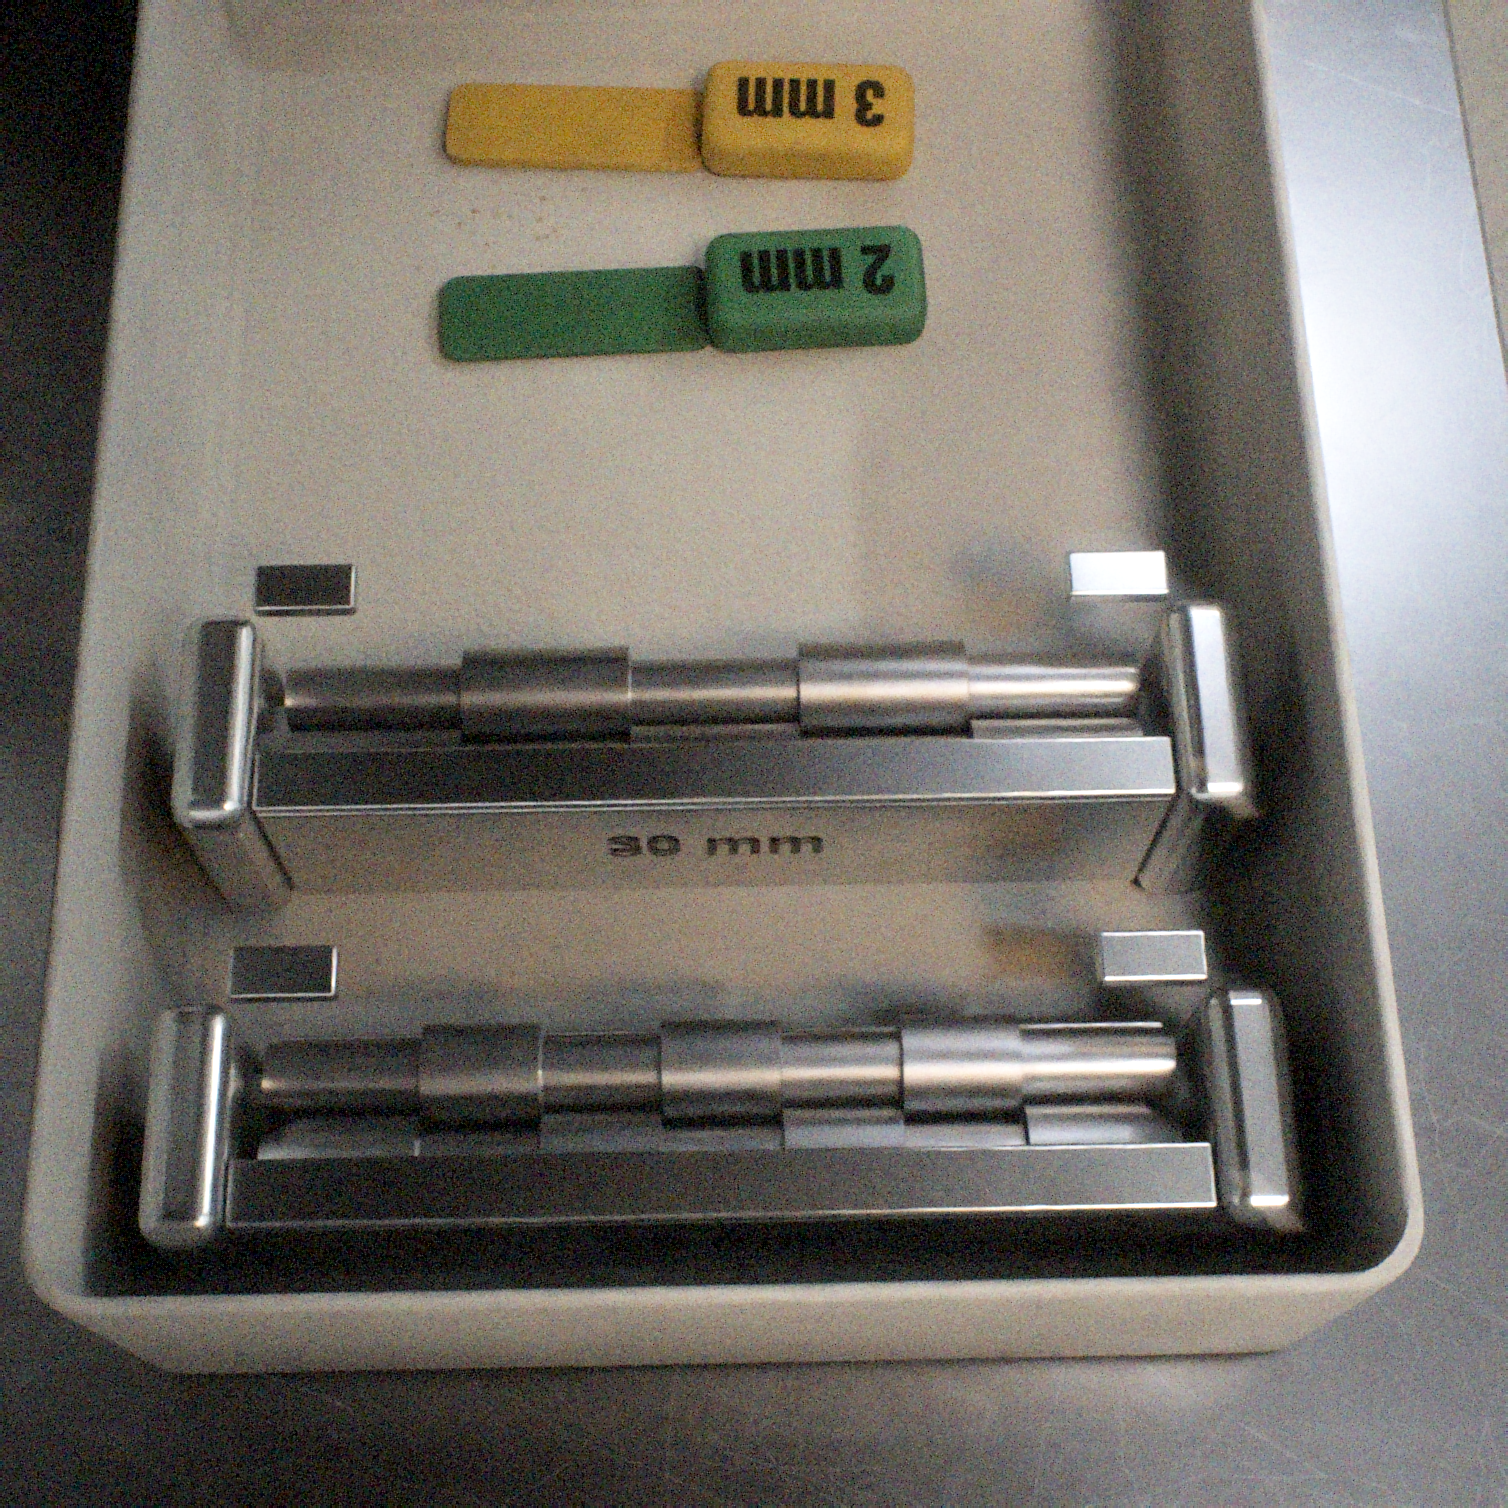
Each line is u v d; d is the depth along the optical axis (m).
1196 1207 0.363
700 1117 0.385
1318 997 0.393
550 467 0.469
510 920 0.433
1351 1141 0.374
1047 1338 0.379
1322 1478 0.398
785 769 0.390
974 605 0.458
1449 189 0.499
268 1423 0.401
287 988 0.375
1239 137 0.440
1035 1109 0.382
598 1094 0.384
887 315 0.468
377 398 0.475
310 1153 0.376
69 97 0.507
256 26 0.509
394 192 0.494
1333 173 0.500
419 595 0.458
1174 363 0.478
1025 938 0.431
